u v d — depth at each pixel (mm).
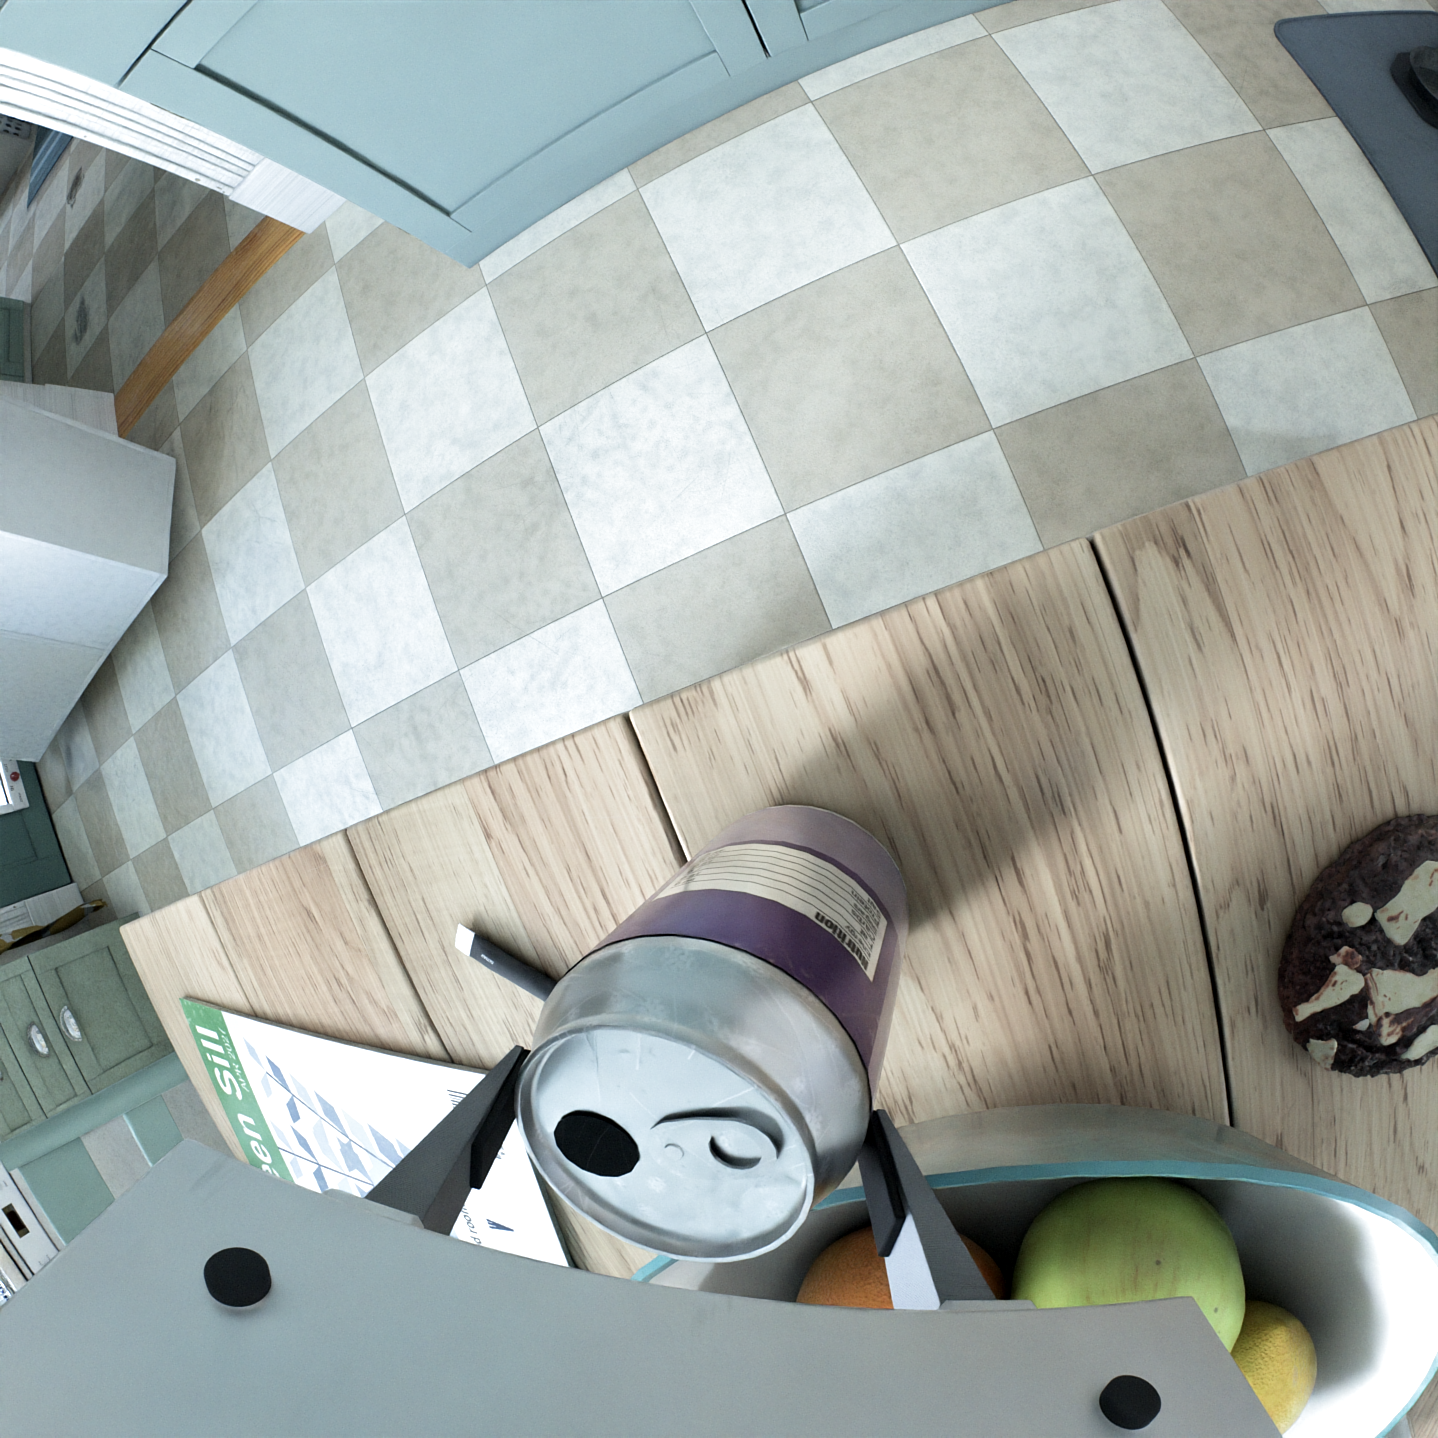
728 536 966
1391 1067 151
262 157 861
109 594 1198
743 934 122
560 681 1087
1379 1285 118
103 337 1394
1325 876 164
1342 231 607
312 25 441
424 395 1079
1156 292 724
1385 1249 112
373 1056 297
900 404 861
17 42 240
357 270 1083
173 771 1499
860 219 822
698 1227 111
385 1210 75
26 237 1561
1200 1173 108
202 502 1309
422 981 281
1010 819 195
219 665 1363
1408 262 580
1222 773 174
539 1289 53
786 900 139
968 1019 209
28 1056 1197
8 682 1265
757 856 160
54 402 1219
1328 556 153
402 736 1211
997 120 730
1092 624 179
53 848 1841
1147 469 778
